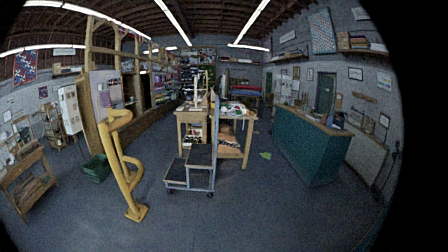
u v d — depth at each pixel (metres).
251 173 1.843
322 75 2.619
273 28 4.577
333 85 2.642
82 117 1.777
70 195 1.221
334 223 0.625
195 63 7.815
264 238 0.874
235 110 1.755
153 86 3.995
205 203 1.400
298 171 1.648
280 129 2.413
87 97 1.615
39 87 2.590
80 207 1.100
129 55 2.426
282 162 2.005
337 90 1.937
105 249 0.720
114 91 2.198
